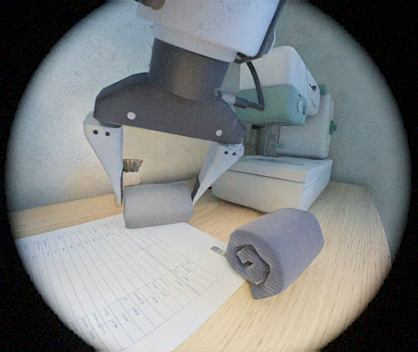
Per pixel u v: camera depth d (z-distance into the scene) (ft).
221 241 0.690
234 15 0.264
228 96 0.498
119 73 1.102
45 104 0.832
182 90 0.386
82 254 0.546
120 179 0.619
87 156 1.060
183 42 0.318
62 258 0.511
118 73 1.098
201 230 0.769
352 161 1.939
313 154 1.483
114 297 0.402
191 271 0.520
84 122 0.445
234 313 0.385
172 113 0.456
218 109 0.473
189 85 0.380
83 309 0.351
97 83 1.016
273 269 0.373
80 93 0.958
